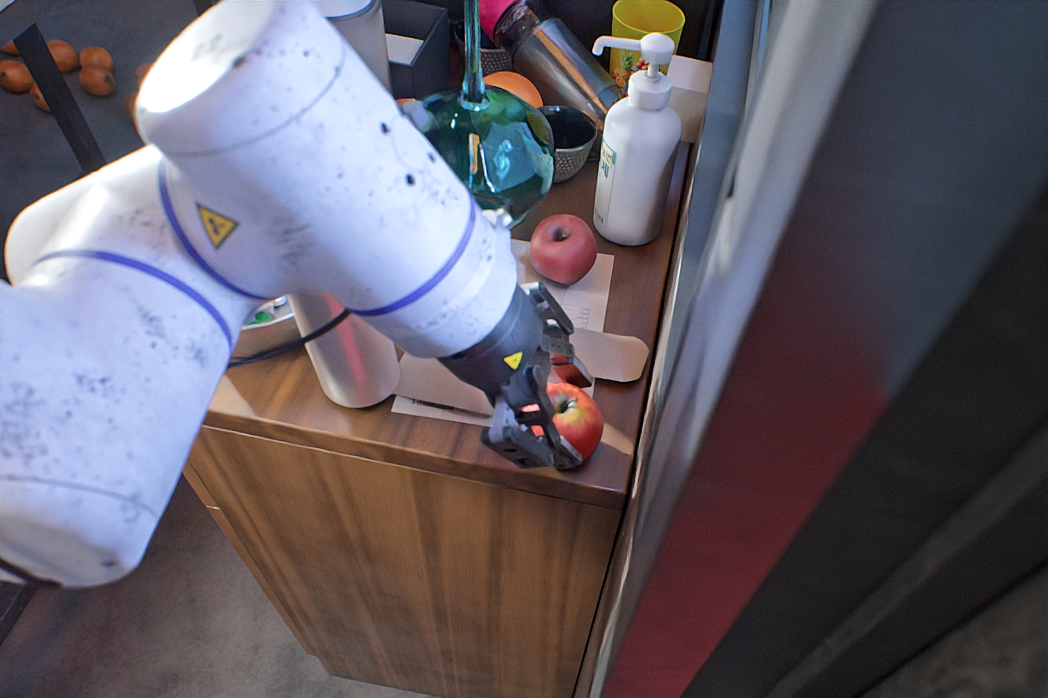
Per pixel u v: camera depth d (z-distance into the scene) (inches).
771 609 12.32
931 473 8.59
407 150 15.03
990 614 10.00
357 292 16.11
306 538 32.31
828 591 11.45
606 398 27.06
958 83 5.02
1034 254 6.00
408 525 29.59
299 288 16.68
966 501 8.93
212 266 15.46
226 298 16.04
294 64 12.75
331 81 13.37
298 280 16.07
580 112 32.83
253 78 12.42
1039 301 6.37
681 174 34.93
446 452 25.02
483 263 17.24
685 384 12.51
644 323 29.35
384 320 17.04
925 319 6.74
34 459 12.22
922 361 7.17
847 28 5.06
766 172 7.59
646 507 15.79
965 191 5.66
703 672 15.35
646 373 27.94
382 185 14.62
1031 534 8.41
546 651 39.24
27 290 13.72
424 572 33.24
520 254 30.68
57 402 12.61
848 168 5.66
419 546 31.05
